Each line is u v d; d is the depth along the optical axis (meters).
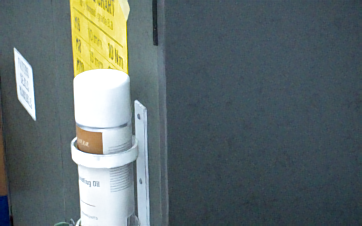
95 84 1.081
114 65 1.210
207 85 1.072
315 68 1.119
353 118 1.165
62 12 1.410
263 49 1.084
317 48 1.111
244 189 1.139
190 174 1.104
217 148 1.105
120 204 1.136
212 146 1.102
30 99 1.703
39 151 1.702
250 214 1.155
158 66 1.059
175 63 1.048
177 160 1.091
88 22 1.288
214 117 1.090
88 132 1.101
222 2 1.044
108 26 1.208
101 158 1.101
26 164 1.826
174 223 1.118
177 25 1.033
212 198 1.126
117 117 1.095
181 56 1.048
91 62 1.304
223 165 1.117
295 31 1.092
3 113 1.968
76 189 1.496
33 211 1.833
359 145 1.183
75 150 1.116
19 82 1.768
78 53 1.358
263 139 1.125
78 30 1.340
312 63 1.116
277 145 1.136
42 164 1.696
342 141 1.171
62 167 1.564
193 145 1.092
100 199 1.128
